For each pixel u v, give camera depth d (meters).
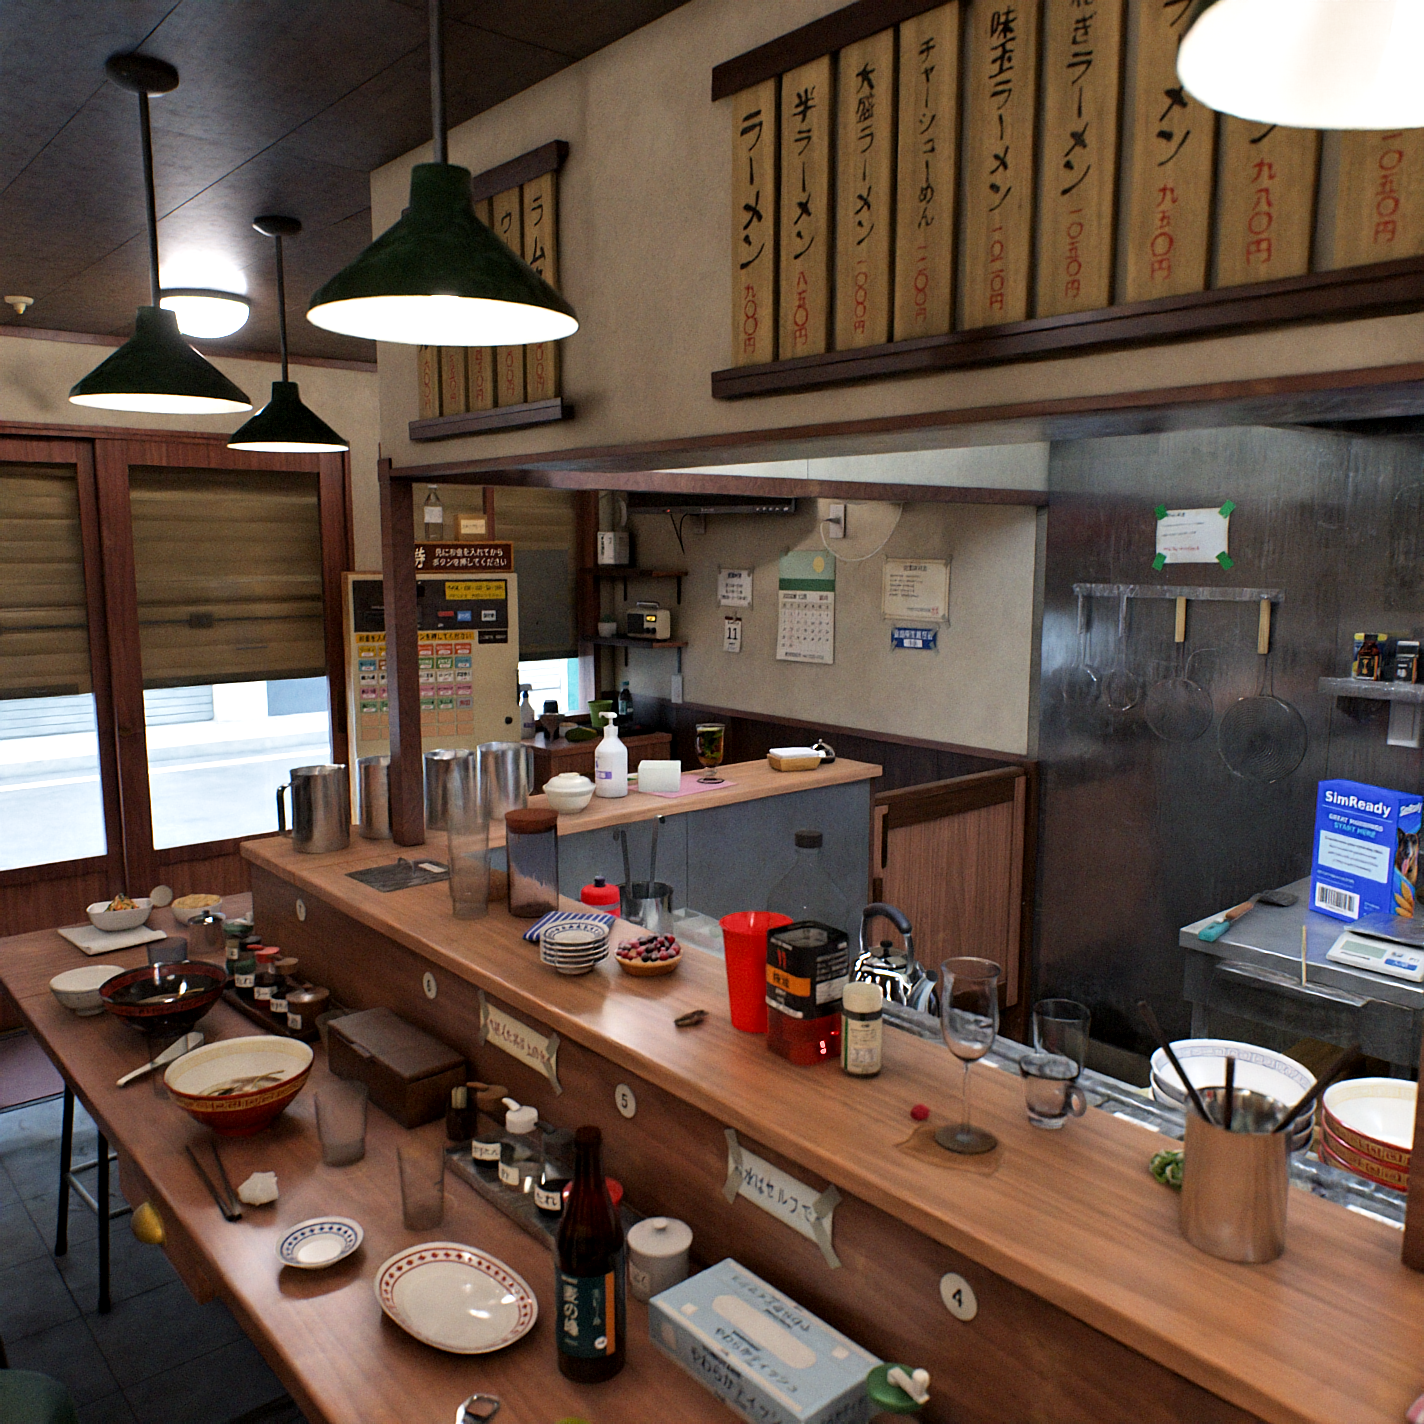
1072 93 1.127
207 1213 1.507
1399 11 0.573
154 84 1.755
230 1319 2.574
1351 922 2.535
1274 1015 2.551
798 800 3.141
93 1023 2.102
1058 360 1.185
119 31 1.630
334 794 2.365
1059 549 3.704
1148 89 1.071
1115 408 1.138
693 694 5.130
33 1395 1.569
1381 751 3.049
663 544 5.189
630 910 2.495
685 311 1.604
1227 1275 1.002
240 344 4.197
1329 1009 2.461
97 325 3.832
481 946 1.818
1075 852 3.763
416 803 2.413
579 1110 1.575
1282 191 0.992
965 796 3.621
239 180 2.299
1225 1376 0.891
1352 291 0.952
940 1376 1.130
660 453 1.701
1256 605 3.256
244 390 4.329
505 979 1.680
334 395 4.547
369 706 4.292
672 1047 1.454
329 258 2.929
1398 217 0.928
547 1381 1.205
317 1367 1.225
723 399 1.563
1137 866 3.603
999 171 1.195
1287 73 0.592
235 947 2.332
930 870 3.564
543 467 2.254
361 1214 1.505
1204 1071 1.688
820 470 3.059
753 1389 1.135
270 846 2.416
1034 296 1.199
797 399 1.462
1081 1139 1.230
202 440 4.258
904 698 4.236
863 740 4.404
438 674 4.363
